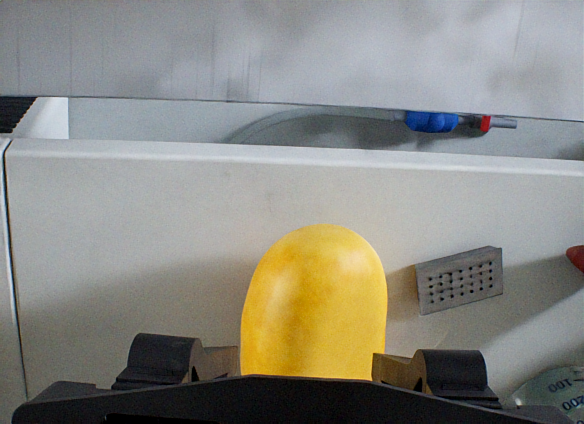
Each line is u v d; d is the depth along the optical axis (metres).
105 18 0.337
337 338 0.300
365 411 0.155
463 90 0.388
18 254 0.321
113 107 0.885
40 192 0.309
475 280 0.359
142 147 0.320
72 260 0.327
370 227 0.347
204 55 0.355
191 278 0.342
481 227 0.359
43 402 0.157
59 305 0.336
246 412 0.156
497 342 0.397
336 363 0.307
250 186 0.326
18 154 0.300
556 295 0.390
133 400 0.156
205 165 0.318
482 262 0.355
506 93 0.393
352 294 0.294
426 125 0.927
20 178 0.305
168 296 0.344
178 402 0.156
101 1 0.333
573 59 0.391
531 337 0.400
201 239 0.334
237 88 0.365
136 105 0.889
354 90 0.377
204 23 0.347
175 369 0.195
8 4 0.325
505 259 0.371
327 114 0.940
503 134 1.000
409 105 0.386
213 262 0.340
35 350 0.345
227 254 0.340
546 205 0.361
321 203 0.337
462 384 0.192
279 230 0.339
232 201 0.328
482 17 0.371
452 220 0.354
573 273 0.385
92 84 0.351
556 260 0.378
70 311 0.339
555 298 0.390
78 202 0.315
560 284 0.386
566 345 0.409
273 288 0.292
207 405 0.156
